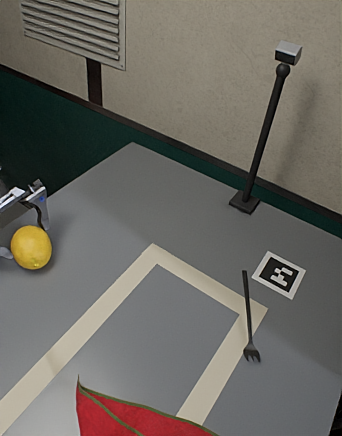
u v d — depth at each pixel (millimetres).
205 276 711
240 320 645
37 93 1327
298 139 840
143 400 529
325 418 531
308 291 706
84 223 786
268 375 574
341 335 639
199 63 881
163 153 1121
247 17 754
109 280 683
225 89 879
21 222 770
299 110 801
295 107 802
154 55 943
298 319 657
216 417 520
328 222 913
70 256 716
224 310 658
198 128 992
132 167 952
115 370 558
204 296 676
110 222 796
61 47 1119
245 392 551
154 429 496
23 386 525
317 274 740
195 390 546
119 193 870
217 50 835
